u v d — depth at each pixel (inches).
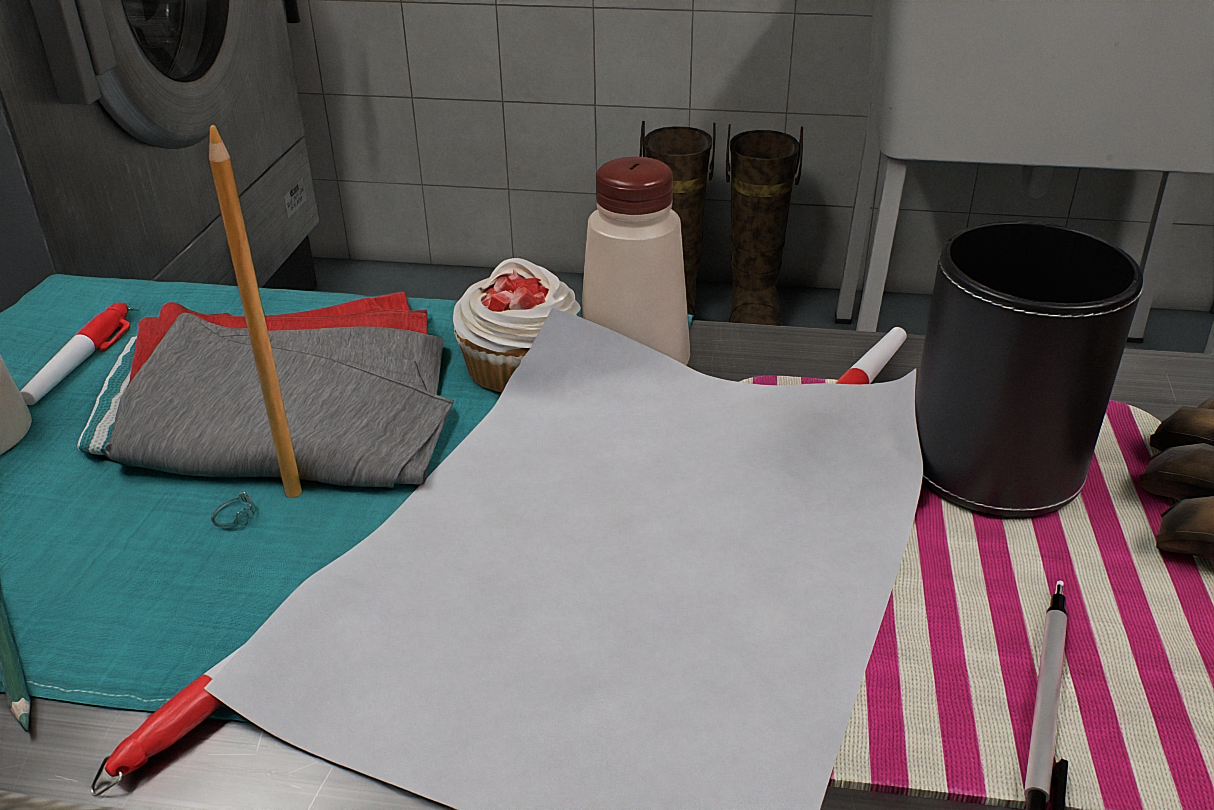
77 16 58.47
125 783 14.89
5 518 19.44
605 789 14.70
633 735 15.32
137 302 25.88
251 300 17.58
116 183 66.10
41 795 14.74
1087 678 16.03
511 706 15.82
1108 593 17.48
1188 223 90.62
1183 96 63.01
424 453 20.46
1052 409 17.60
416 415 21.11
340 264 103.68
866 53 86.82
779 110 90.40
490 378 22.42
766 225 85.74
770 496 19.53
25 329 24.66
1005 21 61.95
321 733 15.45
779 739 15.11
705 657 16.39
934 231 94.28
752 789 14.58
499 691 16.06
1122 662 16.28
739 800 14.48
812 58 87.66
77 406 22.37
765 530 18.77
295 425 20.31
